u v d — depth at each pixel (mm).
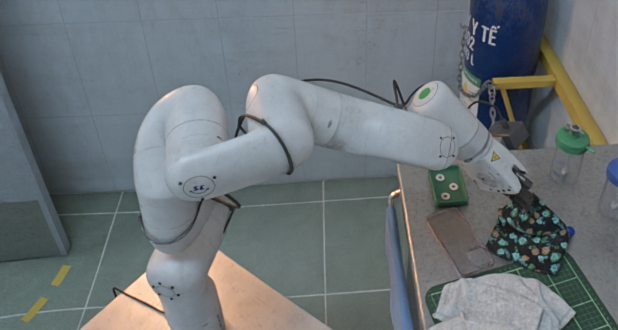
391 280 1296
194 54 2059
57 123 2150
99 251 2111
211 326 1026
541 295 1029
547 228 1123
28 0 1886
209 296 994
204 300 983
